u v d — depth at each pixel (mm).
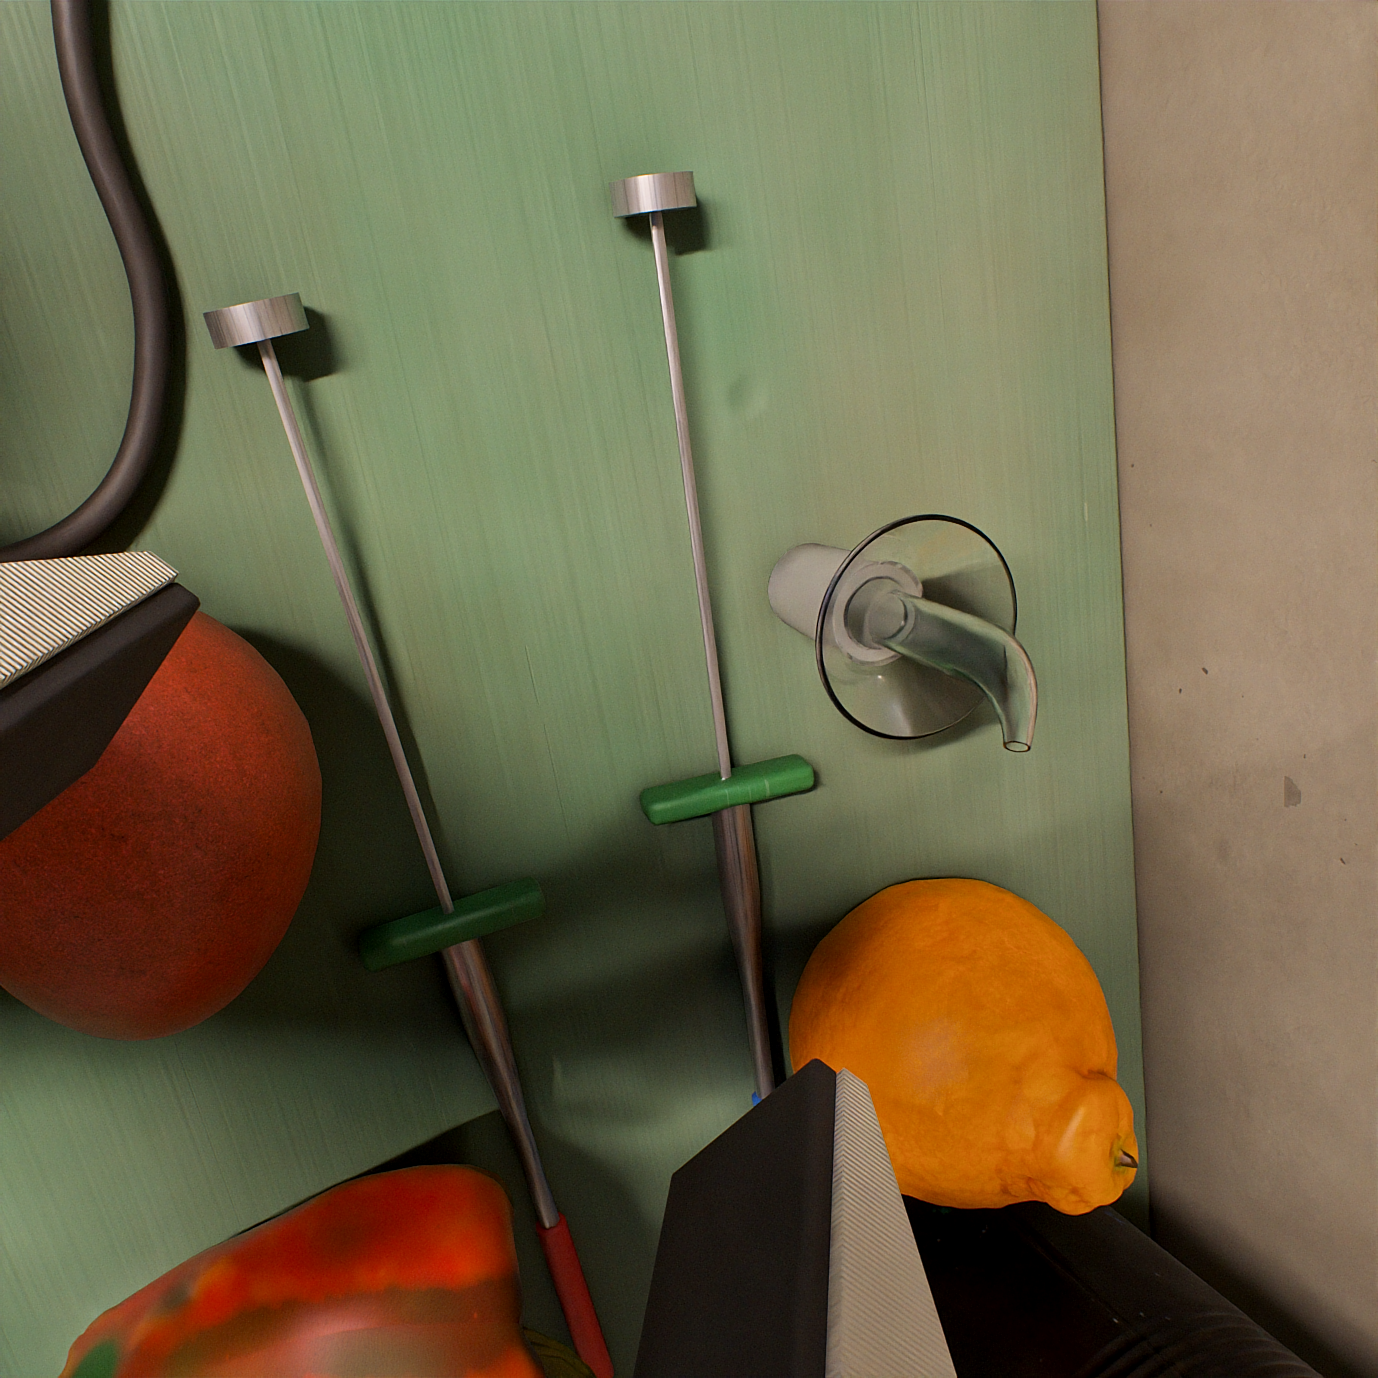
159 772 168
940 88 246
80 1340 214
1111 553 293
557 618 245
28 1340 242
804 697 271
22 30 188
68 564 62
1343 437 231
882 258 251
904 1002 243
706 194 234
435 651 237
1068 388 276
